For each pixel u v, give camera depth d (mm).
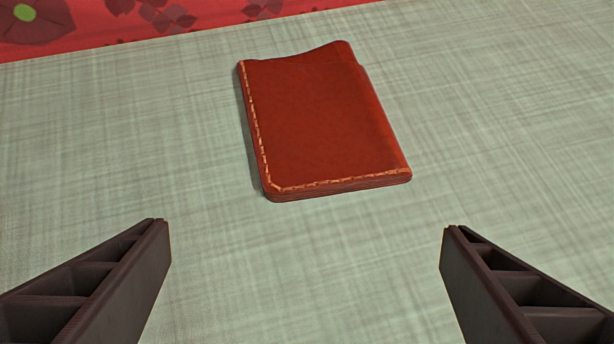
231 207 242
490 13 336
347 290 218
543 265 227
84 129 268
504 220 241
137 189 246
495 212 244
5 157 256
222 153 261
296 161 250
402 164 250
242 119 275
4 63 297
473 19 332
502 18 333
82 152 259
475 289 92
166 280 219
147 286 100
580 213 244
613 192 252
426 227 238
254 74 286
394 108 283
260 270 223
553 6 342
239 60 291
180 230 234
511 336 76
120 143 263
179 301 213
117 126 270
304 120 266
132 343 92
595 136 274
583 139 272
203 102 282
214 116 276
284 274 222
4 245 227
